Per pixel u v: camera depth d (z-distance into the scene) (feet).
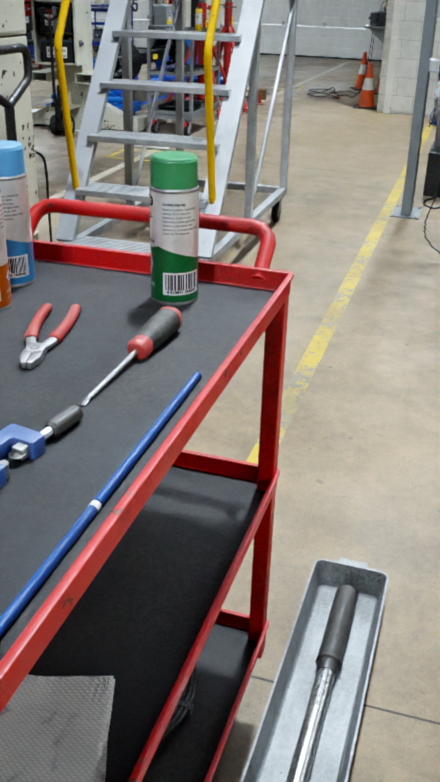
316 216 15.833
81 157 11.726
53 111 24.434
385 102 29.156
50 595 1.740
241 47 11.348
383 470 7.634
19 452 2.363
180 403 2.712
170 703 2.838
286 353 9.971
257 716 5.029
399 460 7.800
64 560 1.989
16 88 6.769
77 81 22.757
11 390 2.794
